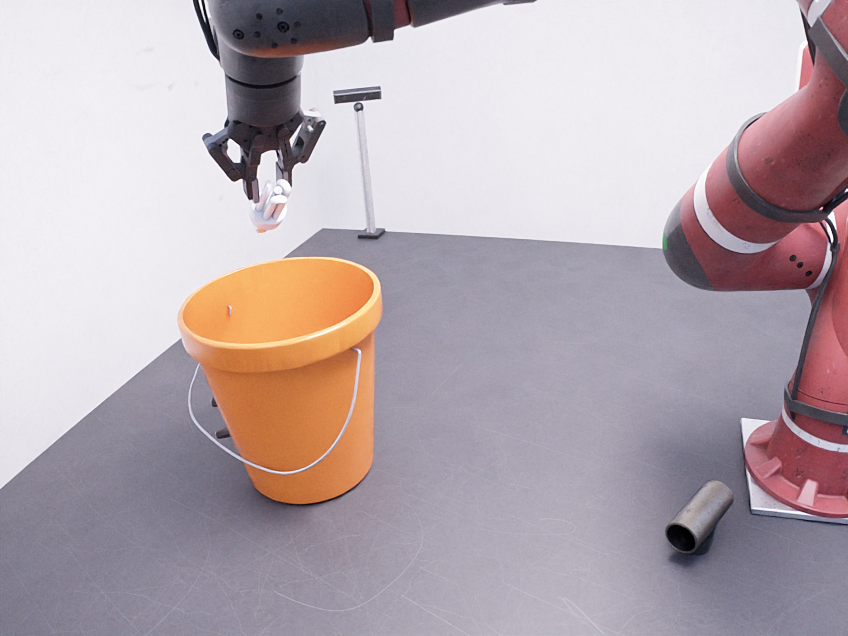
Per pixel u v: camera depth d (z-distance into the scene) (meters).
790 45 1.636
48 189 1.118
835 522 0.750
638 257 1.543
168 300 1.499
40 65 1.055
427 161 2.127
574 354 1.166
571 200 2.050
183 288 1.551
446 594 0.718
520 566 0.747
